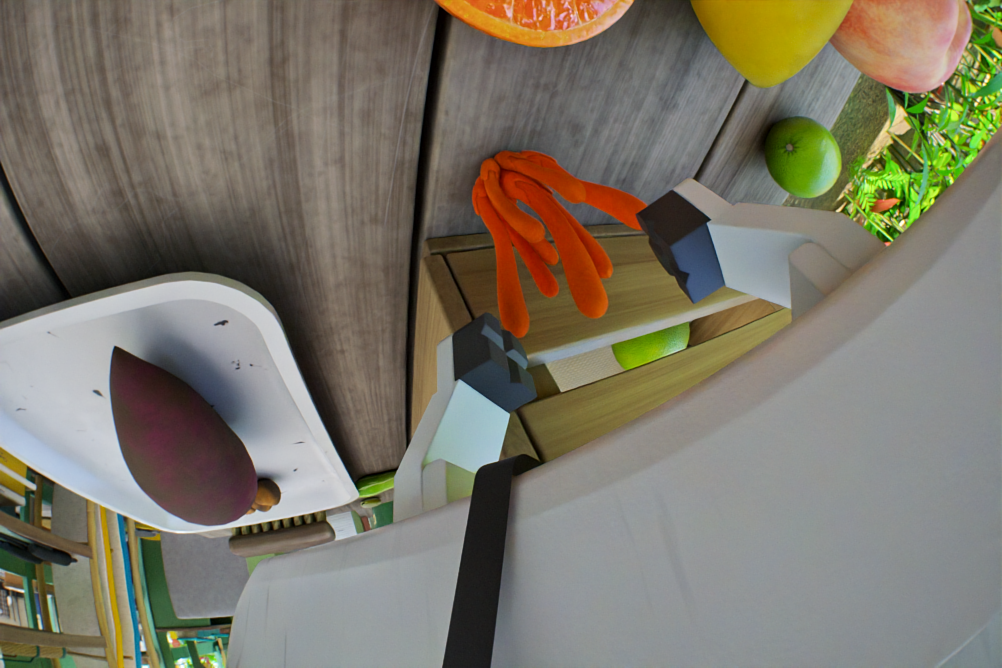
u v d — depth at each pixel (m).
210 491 0.123
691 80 0.125
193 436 0.114
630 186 0.165
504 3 0.060
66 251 0.068
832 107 0.168
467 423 0.074
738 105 0.145
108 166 0.063
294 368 0.136
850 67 0.140
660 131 0.143
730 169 0.183
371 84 0.088
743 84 0.137
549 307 0.130
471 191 0.134
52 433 0.107
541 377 0.121
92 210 0.067
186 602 0.851
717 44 0.085
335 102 0.088
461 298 0.125
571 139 0.131
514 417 0.099
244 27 0.060
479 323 0.082
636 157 0.151
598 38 0.100
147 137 0.065
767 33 0.063
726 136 0.160
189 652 1.177
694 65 0.119
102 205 0.069
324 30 0.071
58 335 0.082
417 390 0.192
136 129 0.062
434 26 0.082
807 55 0.059
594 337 0.126
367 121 0.097
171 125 0.068
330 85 0.083
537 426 0.099
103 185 0.065
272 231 0.110
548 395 0.117
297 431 0.214
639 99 0.126
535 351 0.116
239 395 0.163
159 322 0.109
